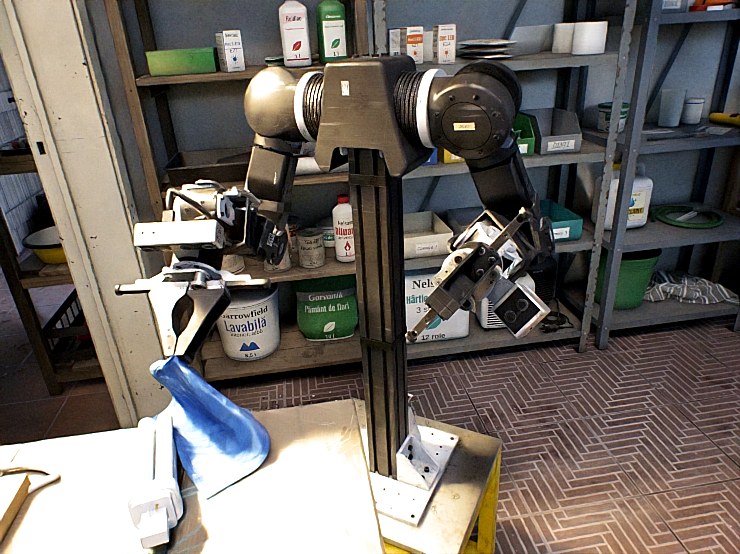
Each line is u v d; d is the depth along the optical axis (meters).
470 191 2.277
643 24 1.727
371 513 0.478
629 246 2.040
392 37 1.853
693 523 1.451
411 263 1.927
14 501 0.495
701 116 2.296
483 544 1.228
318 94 0.750
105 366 1.816
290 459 0.544
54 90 1.448
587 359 2.171
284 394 2.069
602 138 2.030
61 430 1.947
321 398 2.034
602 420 1.840
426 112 0.683
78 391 2.161
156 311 0.578
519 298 0.550
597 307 2.313
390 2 1.927
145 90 1.599
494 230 0.612
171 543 0.460
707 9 1.783
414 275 2.032
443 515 0.955
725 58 2.198
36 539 0.472
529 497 1.560
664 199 2.438
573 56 1.714
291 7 1.579
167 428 0.543
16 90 1.434
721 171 2.423
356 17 1.563
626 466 1.647
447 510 0.965
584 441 1.753
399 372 0.942
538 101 2.161
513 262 0.600
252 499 0.499
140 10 1.776
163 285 0.598
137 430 0.597
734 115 2.069
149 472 0.489
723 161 2.403
